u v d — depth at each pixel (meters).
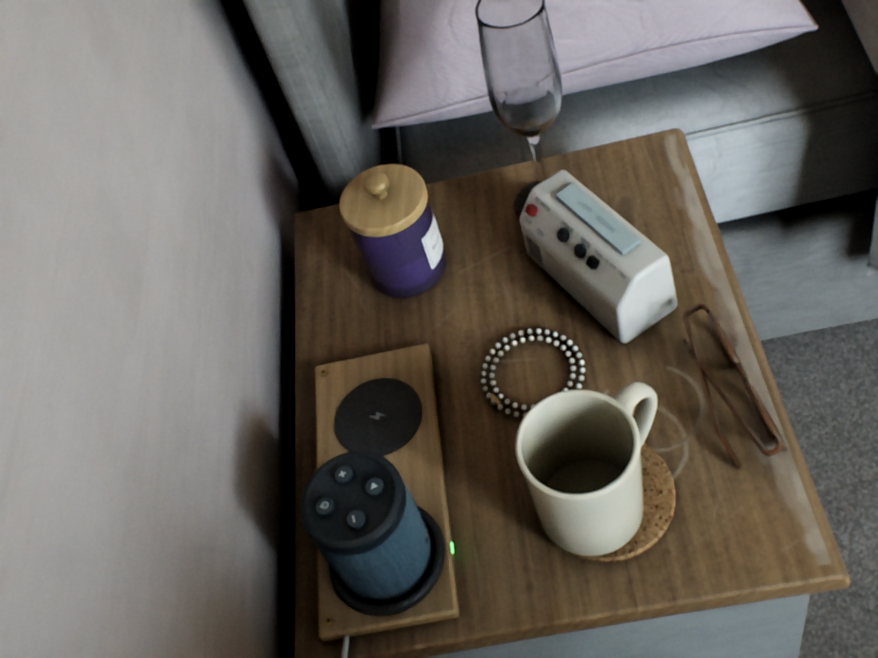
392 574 0.662
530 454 0.675
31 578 0.434
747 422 0.734
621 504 0.638
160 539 0.566
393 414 0.786
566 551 0.703
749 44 0.986
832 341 1.421
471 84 1.015
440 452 0.760
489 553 0.714
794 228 1.179
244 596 0.677
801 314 1.314
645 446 0.732
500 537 0.720
